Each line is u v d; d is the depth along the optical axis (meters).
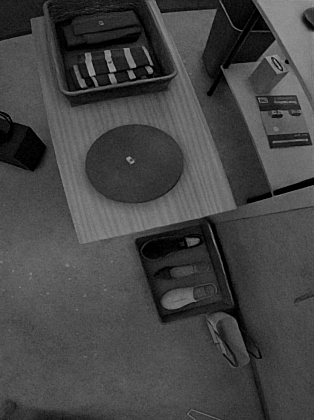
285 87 1.358
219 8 1.217
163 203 0.890
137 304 1.438
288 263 0.823
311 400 0.823
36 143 1.363
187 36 1.686
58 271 1.425
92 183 0.832
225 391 1.405
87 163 0.837
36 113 1.528
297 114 1.337
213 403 1.388
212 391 1.399
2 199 1.448
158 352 1.410
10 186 1.461
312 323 0.751
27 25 1.598
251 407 1.401
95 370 1.365
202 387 1.399
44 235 1.444
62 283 1.419
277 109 1.329
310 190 0.630
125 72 0.876
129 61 0.875
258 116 1.317
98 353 1.381
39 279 1.410
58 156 0.880
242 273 1.235
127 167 0.826
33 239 1.436
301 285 0.775
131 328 1.417
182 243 1.390
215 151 0.928
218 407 1.386
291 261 0.803
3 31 1.579
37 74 1.561
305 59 0.819
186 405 1.374
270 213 0.848
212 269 1.487
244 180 1.581
